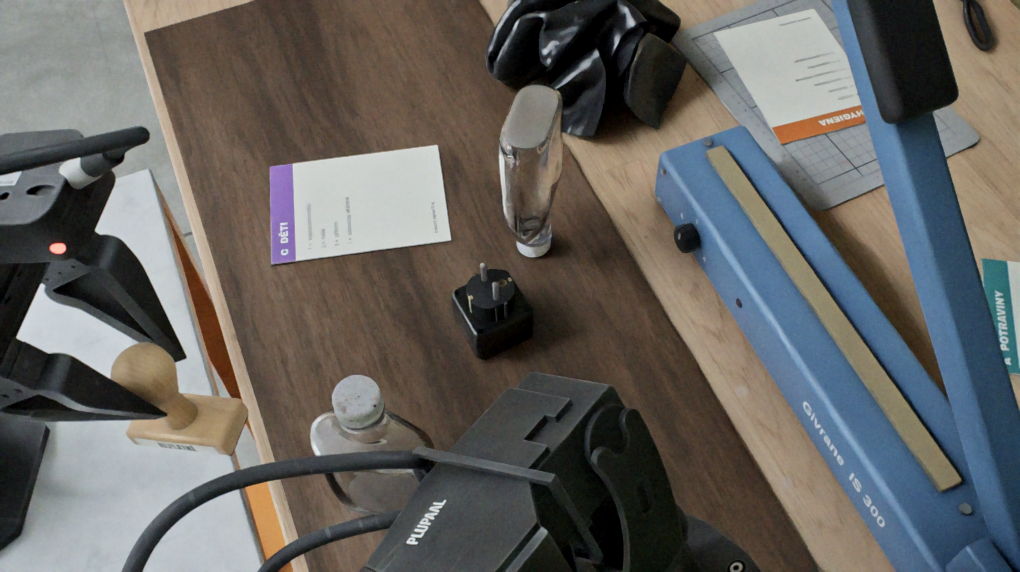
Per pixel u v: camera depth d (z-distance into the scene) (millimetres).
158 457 779
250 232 850
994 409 571
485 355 767
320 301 809
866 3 528
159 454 780
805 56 945
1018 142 886
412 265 827
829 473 721
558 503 345
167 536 744
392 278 820
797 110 908
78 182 380
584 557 363
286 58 964
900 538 648
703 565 443
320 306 807
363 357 780
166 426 552
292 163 891
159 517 357
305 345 787
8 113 2150
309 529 704
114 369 510
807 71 934
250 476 370
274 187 874
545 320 794
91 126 2123
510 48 891
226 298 813
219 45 977
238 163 893
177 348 529
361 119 918
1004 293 798
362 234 843
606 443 374
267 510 1411
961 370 568
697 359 775
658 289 811
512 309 755
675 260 826
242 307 808
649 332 785
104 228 904
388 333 791
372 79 946
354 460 376
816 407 699
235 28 989
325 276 823
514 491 345
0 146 399
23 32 2289
